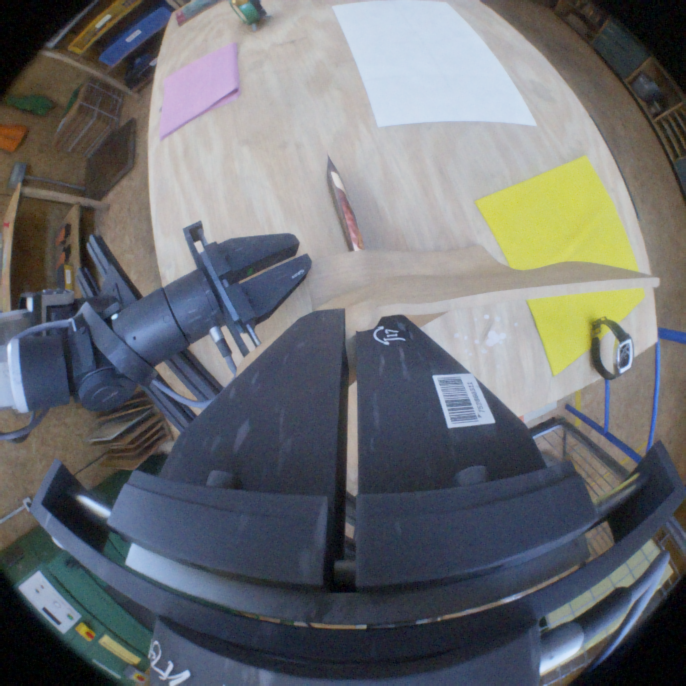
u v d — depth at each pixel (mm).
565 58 716
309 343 79
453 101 277
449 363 67
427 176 303
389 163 308
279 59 299
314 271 282
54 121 753
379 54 277
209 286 206
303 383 64
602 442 1092
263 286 237
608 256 270
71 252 1103
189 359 368
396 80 284
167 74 326
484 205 296
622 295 272
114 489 1025
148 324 182
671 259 832
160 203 360
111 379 163
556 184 272
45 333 206
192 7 267
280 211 335
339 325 87
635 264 258
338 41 281
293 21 278
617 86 606
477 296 73
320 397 60
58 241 1092
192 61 315
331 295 281
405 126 296
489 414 50
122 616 397
